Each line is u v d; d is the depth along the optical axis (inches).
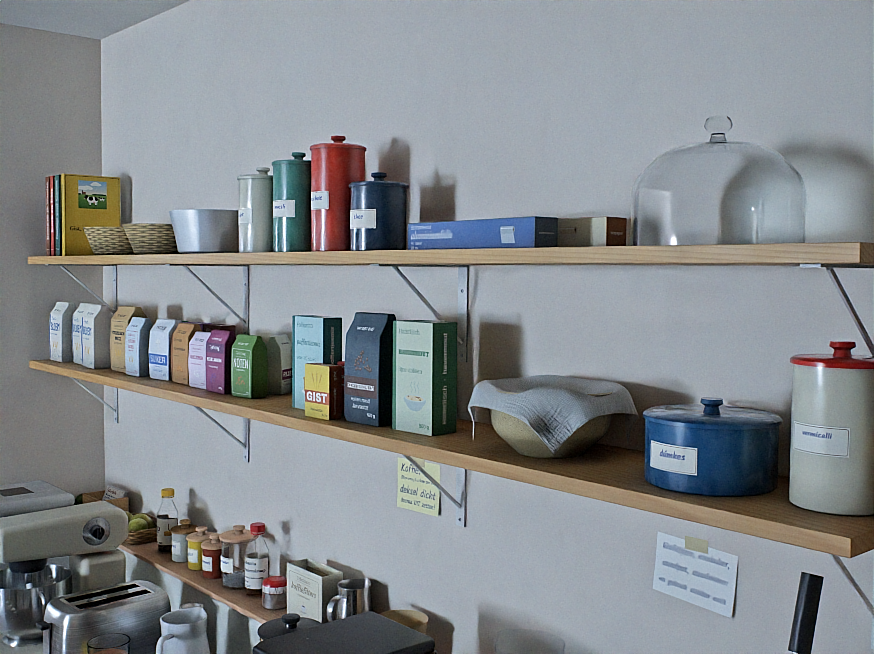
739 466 47.39
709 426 47.27
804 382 44.92
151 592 88.57
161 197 108.49
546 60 64.81
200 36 100.67
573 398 54.23
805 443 44.88
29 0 102.61
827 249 40.68
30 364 114.47
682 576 57.70
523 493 67.53
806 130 51.21
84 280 119.88
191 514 105.16
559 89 64.03
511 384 60.86
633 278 59.93
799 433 45.25
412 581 76.99
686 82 56.67
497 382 60.03
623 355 60.67
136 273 113.96
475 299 70.63
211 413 101.14
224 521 99.69
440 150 73.06
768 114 52.82
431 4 73.37
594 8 61.64
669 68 57.53
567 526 64.56
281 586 85.57
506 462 55.68
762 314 53.42
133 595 88.67
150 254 89.45
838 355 45.32
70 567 97.00
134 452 115.77
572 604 64.42
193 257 83.07
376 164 78.99
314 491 87.10
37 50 114.97
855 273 49.45
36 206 115.70
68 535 93.11
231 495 98.45
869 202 48.81
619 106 60.37
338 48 82.48
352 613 77.83
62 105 117.17
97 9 105.93
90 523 94.31
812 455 44.59
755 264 47.99
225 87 97.08
